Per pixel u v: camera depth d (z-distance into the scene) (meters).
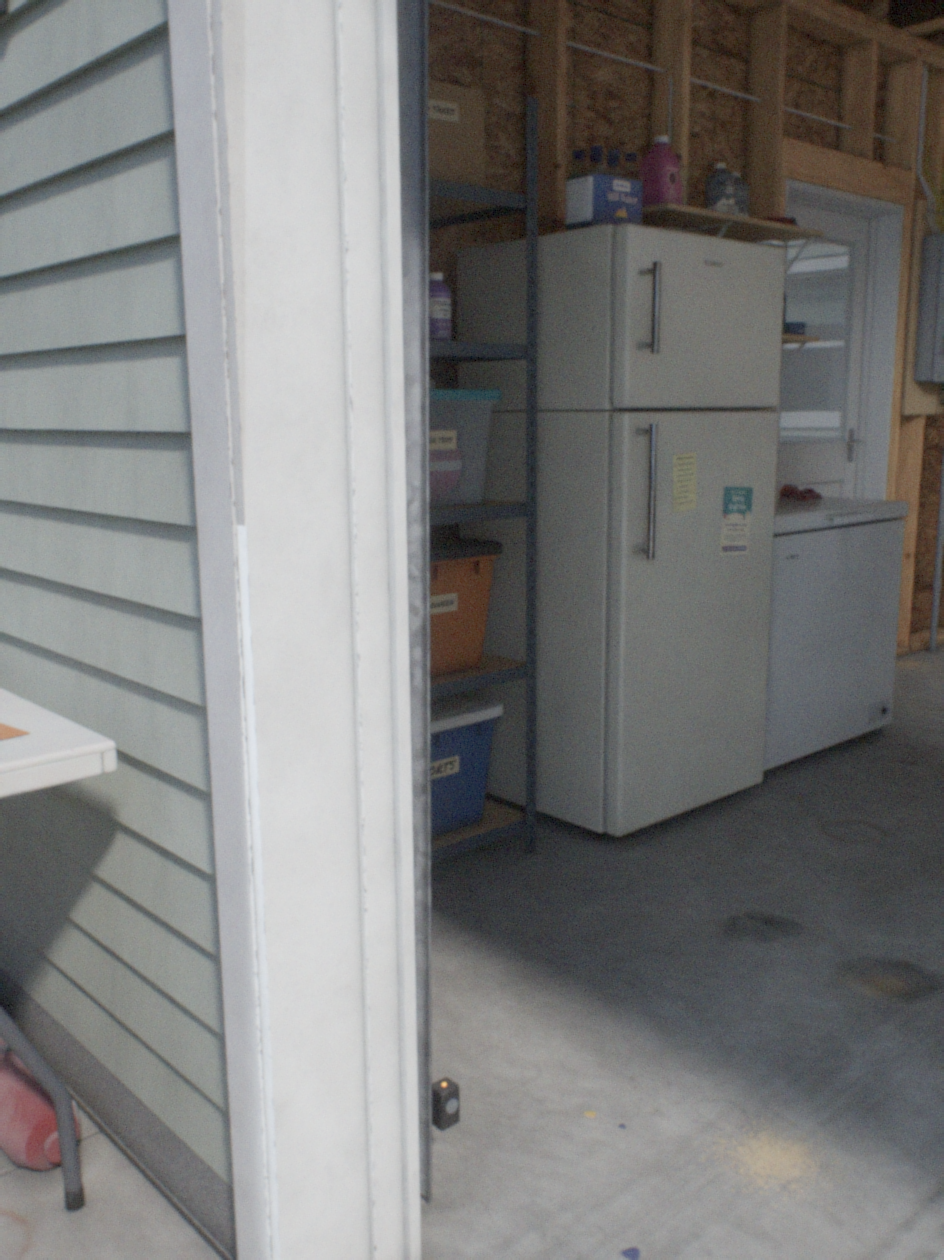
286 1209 1.436
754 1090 1.990
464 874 2.925
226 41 1.165
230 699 1.329
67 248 1.555
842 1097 1.968
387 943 1.472
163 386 1.417
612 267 2.822
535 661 2.972
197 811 1.511
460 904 2.748
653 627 3.029
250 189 1.207
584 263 2.871
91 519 1.640
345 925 1.436
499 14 3.448
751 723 3.411
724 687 3.290
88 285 1.539
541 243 2.969
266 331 1.243
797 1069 2.052
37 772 1.457
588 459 2.951
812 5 4.267
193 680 1.458
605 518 2.937
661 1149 1.833
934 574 5.468
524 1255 1.605
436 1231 1.653
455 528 3.617
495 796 3.515
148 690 1.578
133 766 1.647
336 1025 1.449
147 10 1.315
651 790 3.123
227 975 1.432
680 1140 1.855
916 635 5.757
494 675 2.884
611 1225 1.663
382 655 1.400
